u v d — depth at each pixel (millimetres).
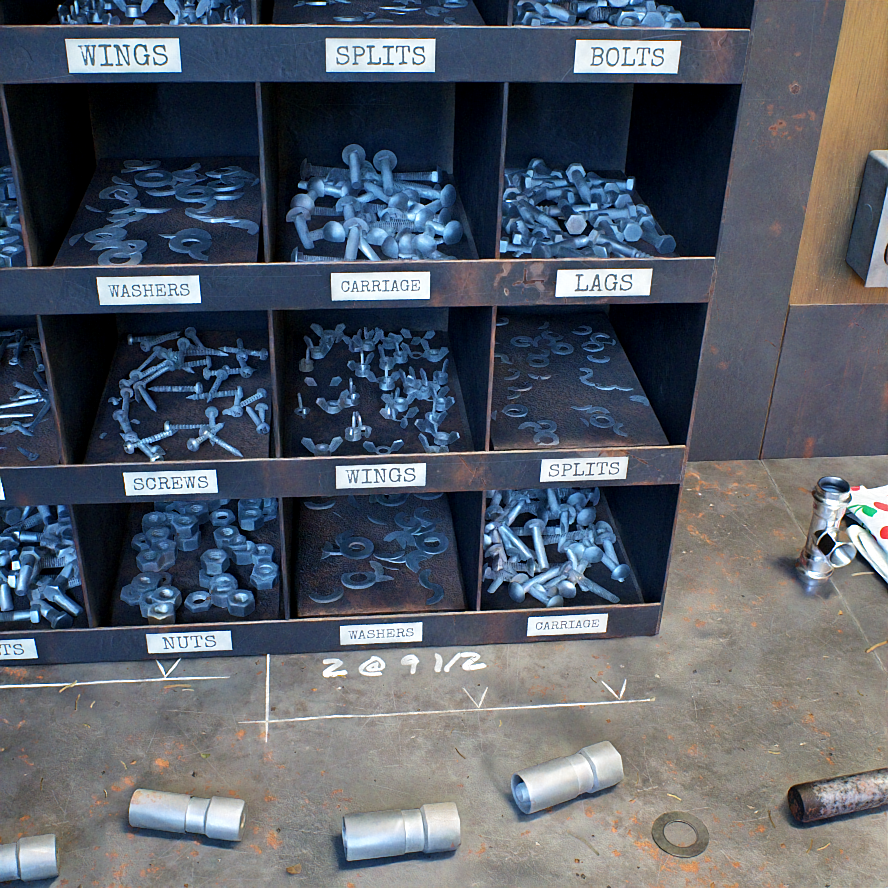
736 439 1110
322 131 911
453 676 859
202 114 894
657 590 894
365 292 725
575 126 930
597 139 937
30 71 636
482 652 882
